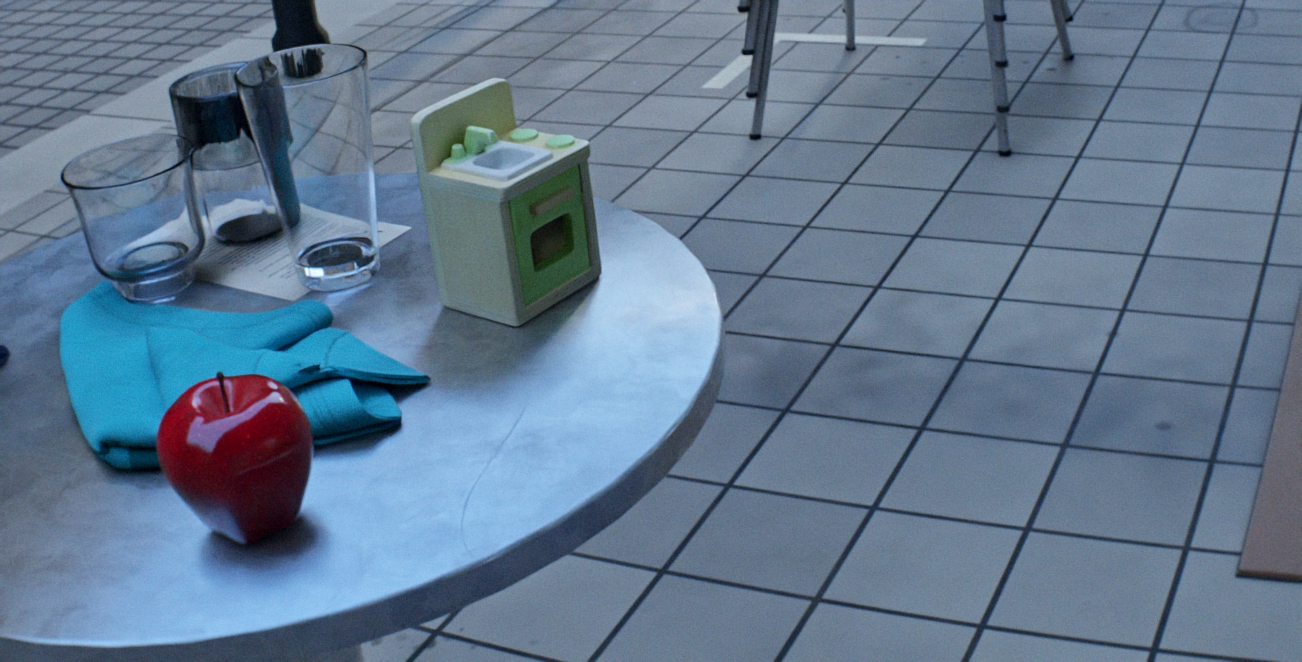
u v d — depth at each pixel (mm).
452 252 1004
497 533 778
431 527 788
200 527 804
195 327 1021
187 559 776
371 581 747
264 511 768
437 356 964
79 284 1119
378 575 752
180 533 800
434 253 1015
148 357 933
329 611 727
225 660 718
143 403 875
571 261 1025
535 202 988
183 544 790
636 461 830
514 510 796
